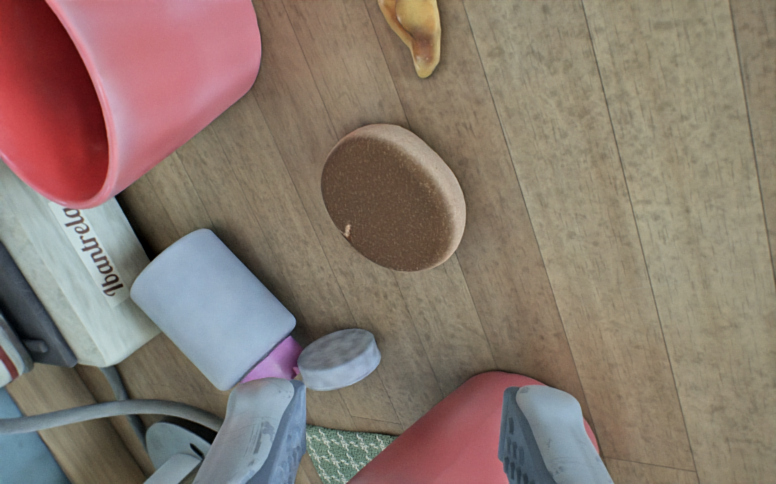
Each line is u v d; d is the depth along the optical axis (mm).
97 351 399
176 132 254
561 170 241
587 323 270
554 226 255
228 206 369
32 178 274
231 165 348
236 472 92
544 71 225
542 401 111
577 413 110
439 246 268
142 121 229
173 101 242
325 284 356
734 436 258
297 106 299
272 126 315
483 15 227
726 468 269
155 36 229
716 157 208
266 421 104
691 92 202
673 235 229
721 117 201
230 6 267
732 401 251
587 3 206
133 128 226
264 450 98
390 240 282
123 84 217
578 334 276
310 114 297
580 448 101
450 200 257
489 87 240
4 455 622
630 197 231
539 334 288
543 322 283
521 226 264
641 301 250
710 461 271
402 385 364
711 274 229
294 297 378
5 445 623
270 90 303
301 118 301
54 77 293
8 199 362
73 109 296
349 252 331
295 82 292
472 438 261
